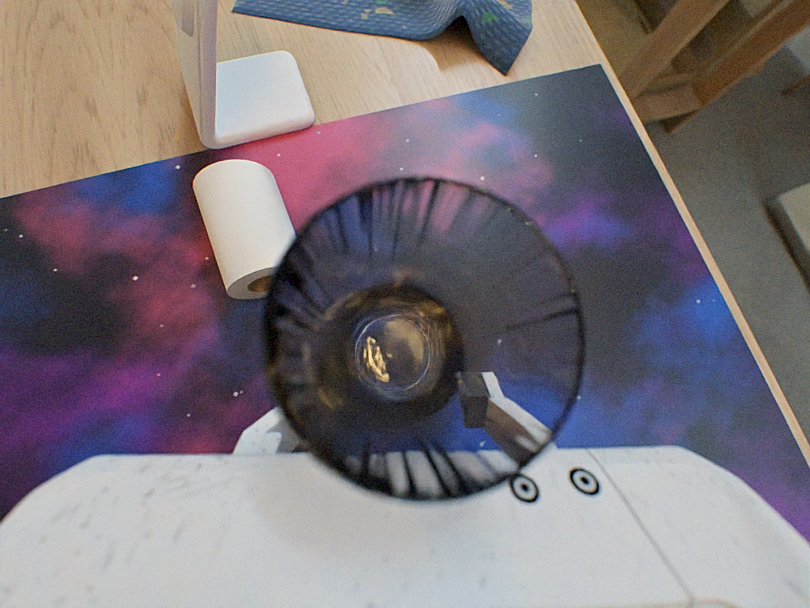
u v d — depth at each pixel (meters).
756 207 1.376
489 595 0.065
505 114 0.262
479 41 0.262
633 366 0.229
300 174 0.233
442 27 0.256
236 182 0.176
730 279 1.288
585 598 0.065
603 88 0.278
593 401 0.220
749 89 1.516
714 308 0.245
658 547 0.073
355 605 0.063
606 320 0.234
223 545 0.071
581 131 0.266
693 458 0.094
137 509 0.077
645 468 0.091
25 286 0.199
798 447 0.229
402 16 0.271
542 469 0.090
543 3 0.293
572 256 0.241
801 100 1.538
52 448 0.183
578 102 0.272
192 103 0.213
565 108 0.269
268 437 0.106
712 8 0.751
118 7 0.248
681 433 0.222
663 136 1.403
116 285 0.205
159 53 0.243
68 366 0.193
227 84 0.231
